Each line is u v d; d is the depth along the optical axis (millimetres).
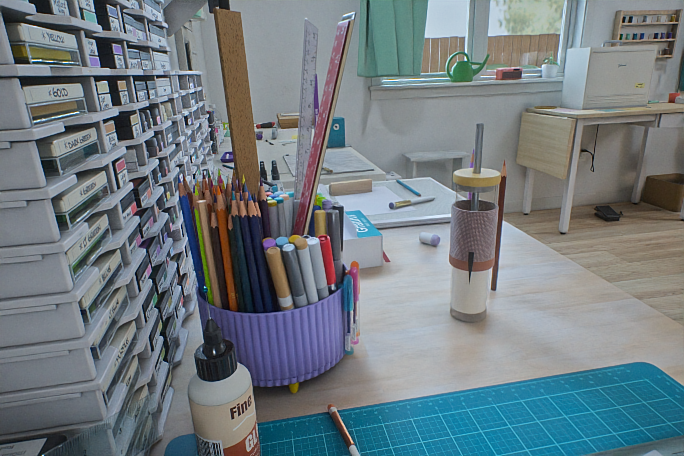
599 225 2996
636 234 2817
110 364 278
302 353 409
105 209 306
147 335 362
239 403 312
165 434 381
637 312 537
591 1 2915
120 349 311
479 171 485
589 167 3327
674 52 3097
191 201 443
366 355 476
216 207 366
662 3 3018
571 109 2838
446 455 346
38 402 257
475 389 415
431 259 707
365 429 374
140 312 365
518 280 627
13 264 232
